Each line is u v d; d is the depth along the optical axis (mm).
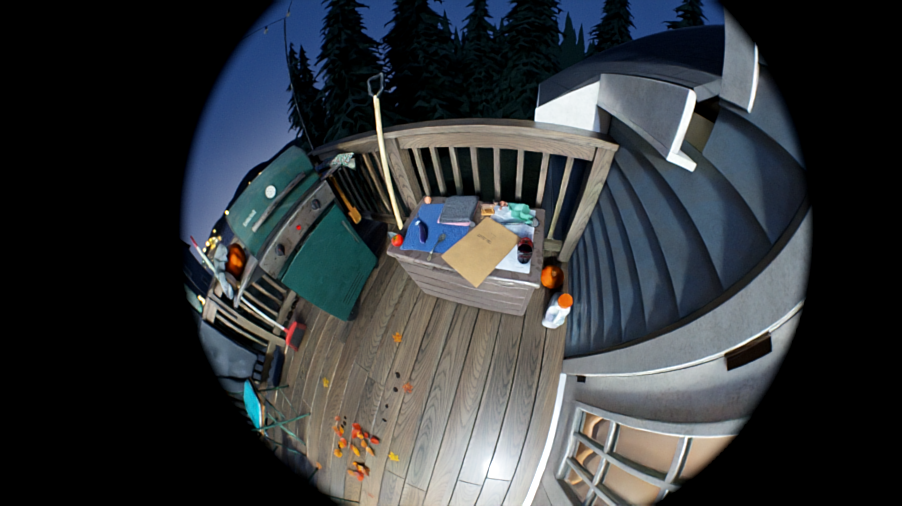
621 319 449
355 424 427
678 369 168
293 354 607
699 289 185
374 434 425
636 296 415
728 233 130
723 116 99
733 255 113
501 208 902
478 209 938
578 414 461
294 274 517
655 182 387
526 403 685
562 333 964
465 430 565
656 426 109
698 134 193
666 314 265
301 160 521
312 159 1019
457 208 903
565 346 896
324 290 719
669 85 172
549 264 1315
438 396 707
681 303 224
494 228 834
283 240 440
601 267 710
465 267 704
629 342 380
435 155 950
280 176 416
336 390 567
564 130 659
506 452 459
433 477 276
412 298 1140
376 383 697
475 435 544
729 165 116
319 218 695
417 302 1121
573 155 748
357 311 1002
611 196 710
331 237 782
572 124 757
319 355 706
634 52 481
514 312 995
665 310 273
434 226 863
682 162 225
